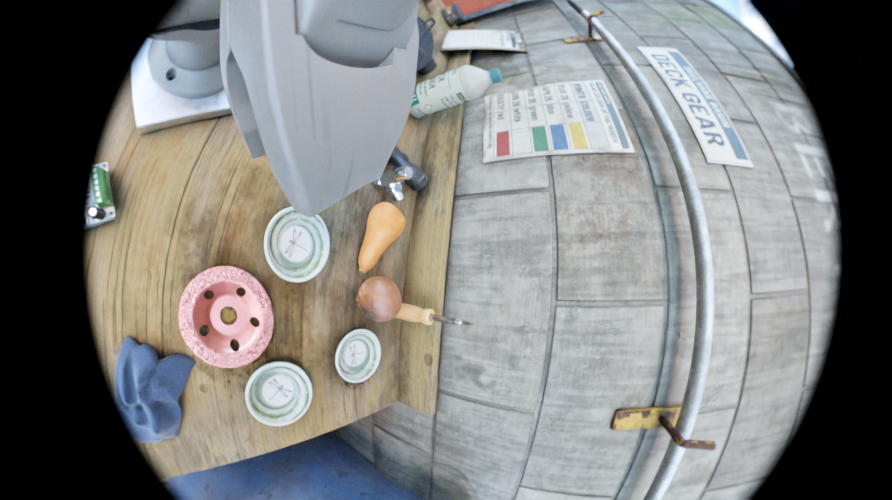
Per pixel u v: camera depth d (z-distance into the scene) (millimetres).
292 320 205
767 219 124
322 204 87
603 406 250
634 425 202
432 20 262
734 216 177
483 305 399
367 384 309
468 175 477
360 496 169
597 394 262
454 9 482
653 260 267
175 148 61
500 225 417
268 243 169
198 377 77
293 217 204
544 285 355
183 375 61
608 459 204
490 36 519
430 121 501
